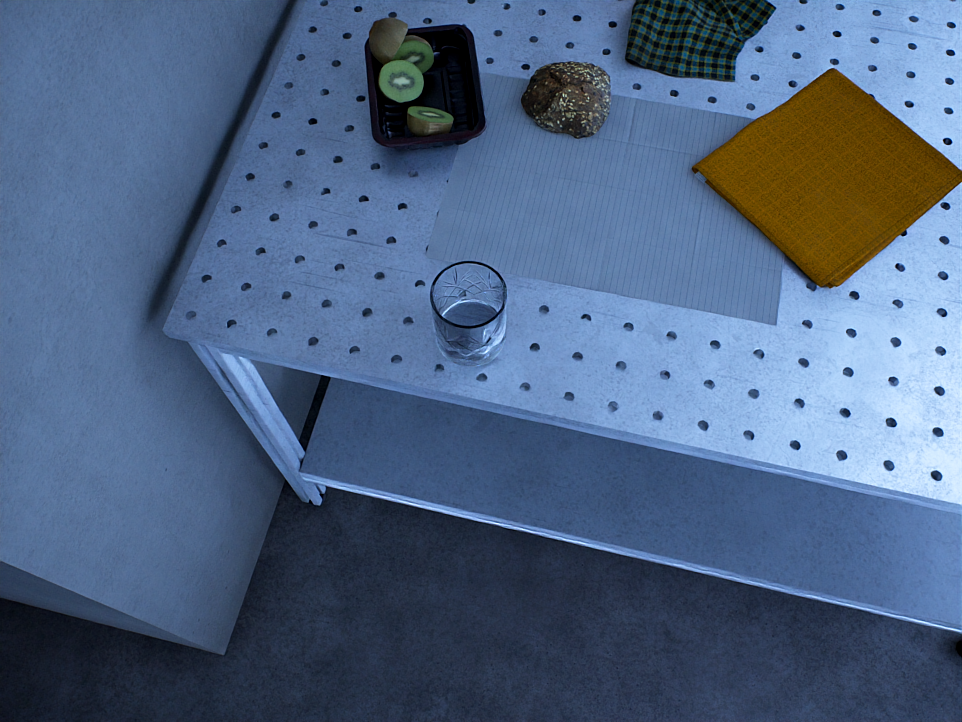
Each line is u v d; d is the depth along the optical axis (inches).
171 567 51.05
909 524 57.65
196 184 44.07
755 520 57.87
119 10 34.70
